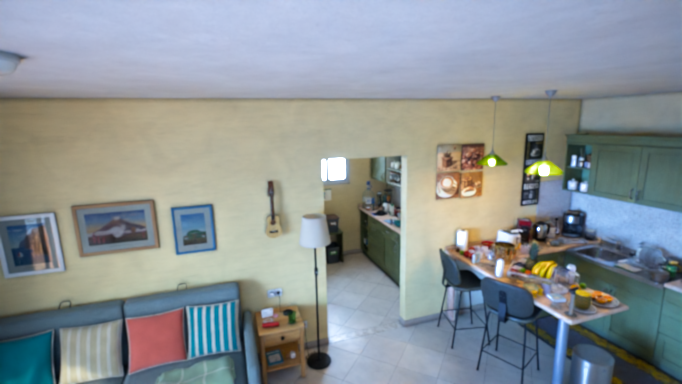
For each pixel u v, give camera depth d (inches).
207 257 127.93
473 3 27.89
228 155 123.99
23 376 101.92
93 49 41.34
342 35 37.23
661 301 127.22
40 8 26.90
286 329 124.70
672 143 128.74
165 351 113.57
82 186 111.37
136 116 112.75
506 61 56.31
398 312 174.73
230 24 32.27
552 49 47.27
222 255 129.56
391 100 140.37
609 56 53.71
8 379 100.61
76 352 106.50
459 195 159.43
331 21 32.00
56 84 73.27
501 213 169.36
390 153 144.40
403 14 30.37
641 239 152.64
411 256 156.86
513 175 167.57
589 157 164.81
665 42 44.32
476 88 103.79
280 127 128.11
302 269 140.90
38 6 26.45
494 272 136.74
